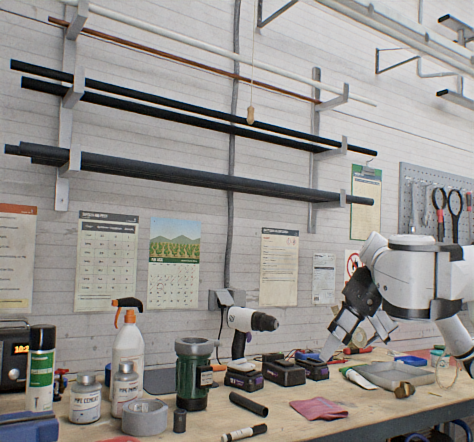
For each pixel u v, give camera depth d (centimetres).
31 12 137.9
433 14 253.9
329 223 206.5
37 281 137.7
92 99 141.7
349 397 137.2
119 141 152.6
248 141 182.1
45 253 139.1
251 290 181.8
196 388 118.4
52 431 71.6
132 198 154.8
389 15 165.5
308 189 173.8
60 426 104.4
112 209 150.9
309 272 199.3
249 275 181.4
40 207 138.5
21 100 136.0
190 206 167.1
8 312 133.0
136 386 113.1
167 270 161.3
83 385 107.4
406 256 73.3
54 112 141.2
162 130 161.3
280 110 191.5
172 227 162.7
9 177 133.9
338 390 143.9
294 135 170.5
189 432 104.7
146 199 157.6
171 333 162.1
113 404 111.6
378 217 224.6
